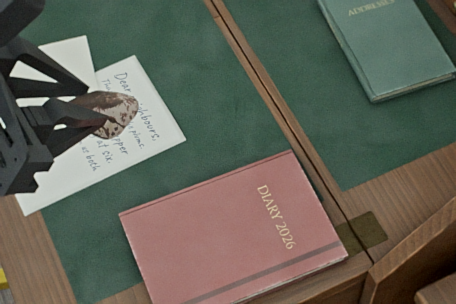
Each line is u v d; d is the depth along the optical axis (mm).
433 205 979
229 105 1061
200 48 1110
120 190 1003
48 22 1142
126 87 1081
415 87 1063
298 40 1112
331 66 1088
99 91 664
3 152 552
